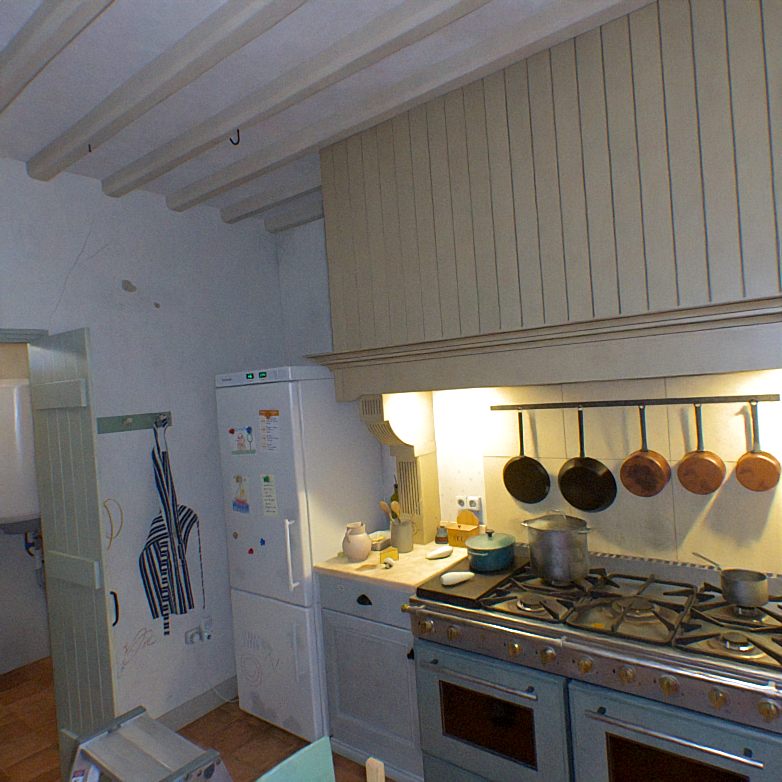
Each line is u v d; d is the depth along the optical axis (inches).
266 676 113.38
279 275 145.32
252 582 114.59
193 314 124.86
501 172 80.90
